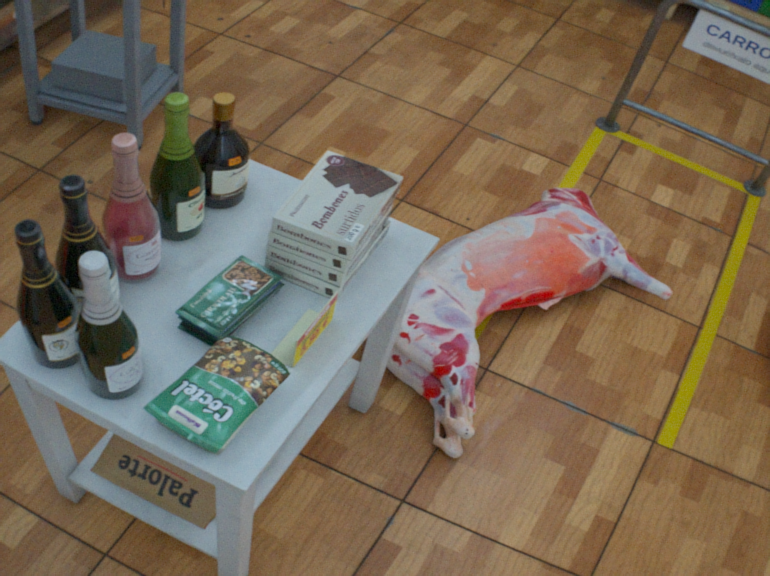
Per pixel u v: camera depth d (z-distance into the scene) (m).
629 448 2.108
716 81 3.263
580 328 2.337
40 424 1.471
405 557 1.843
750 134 3.063
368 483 1.952
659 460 2.096
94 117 2.604
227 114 1.400
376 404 2.092
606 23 3.408
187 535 1.643
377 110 2.805
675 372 2.285
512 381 2.195
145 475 1.617
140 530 1.789
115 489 1.681
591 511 1.979
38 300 1.154
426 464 2.007
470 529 1.910
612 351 2.301
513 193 2.641
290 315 1.425
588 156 2.813
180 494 1.609
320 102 2.791
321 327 1.391
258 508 1.870
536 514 1.956
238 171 1.487
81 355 1.183
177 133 1.308
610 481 2.039
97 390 1.252
